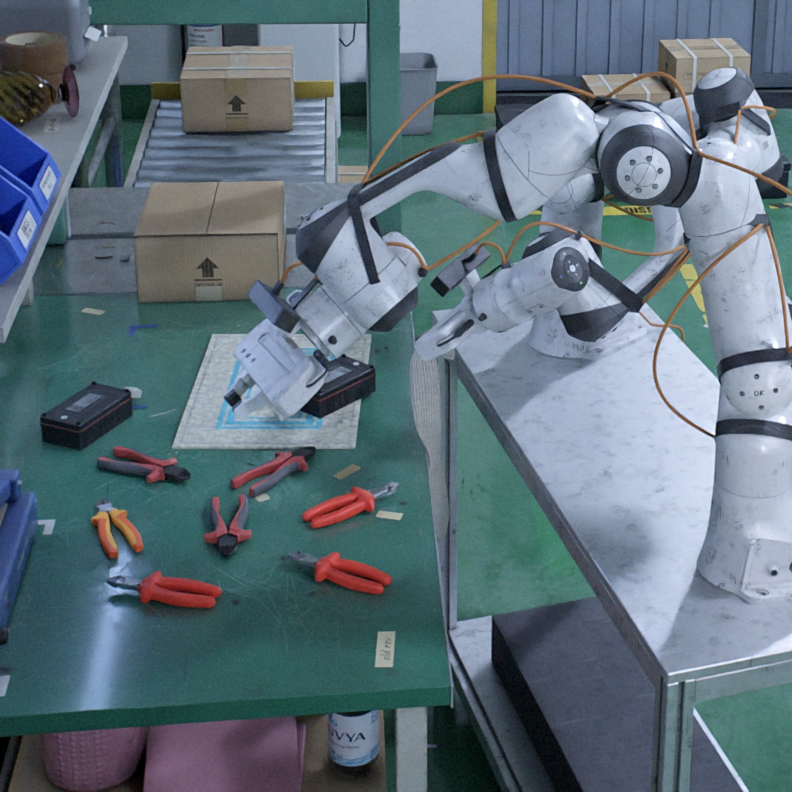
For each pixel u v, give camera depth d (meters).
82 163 4.512
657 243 2.698
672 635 2.250
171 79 6.900
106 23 3.380
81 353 3.047
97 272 3.392
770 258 2.226
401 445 2.765
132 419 2.820
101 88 2.814
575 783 2.853
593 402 2.872
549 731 2.972
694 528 2.503
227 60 4.351
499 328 2.612
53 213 2.288
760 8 7.455
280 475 2.636
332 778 2.915
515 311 2.577
